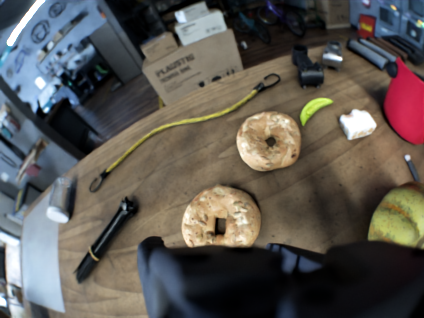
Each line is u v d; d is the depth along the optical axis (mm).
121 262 210
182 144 293
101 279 201
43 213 371
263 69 339
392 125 164
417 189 68
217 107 315
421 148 131
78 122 1935
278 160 197
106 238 220
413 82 91
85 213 291
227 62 1511
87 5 2390
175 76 1487
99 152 386
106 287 191
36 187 1671
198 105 337
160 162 288
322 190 179
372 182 156
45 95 3718
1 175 1160
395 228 72
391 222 78
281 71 318
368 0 1065
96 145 2146
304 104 254
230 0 3142
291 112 254
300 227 168
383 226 86
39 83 3287
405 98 117
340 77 259
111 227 226
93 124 2622
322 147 206
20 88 2895
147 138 337
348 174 175
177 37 3845
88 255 214
